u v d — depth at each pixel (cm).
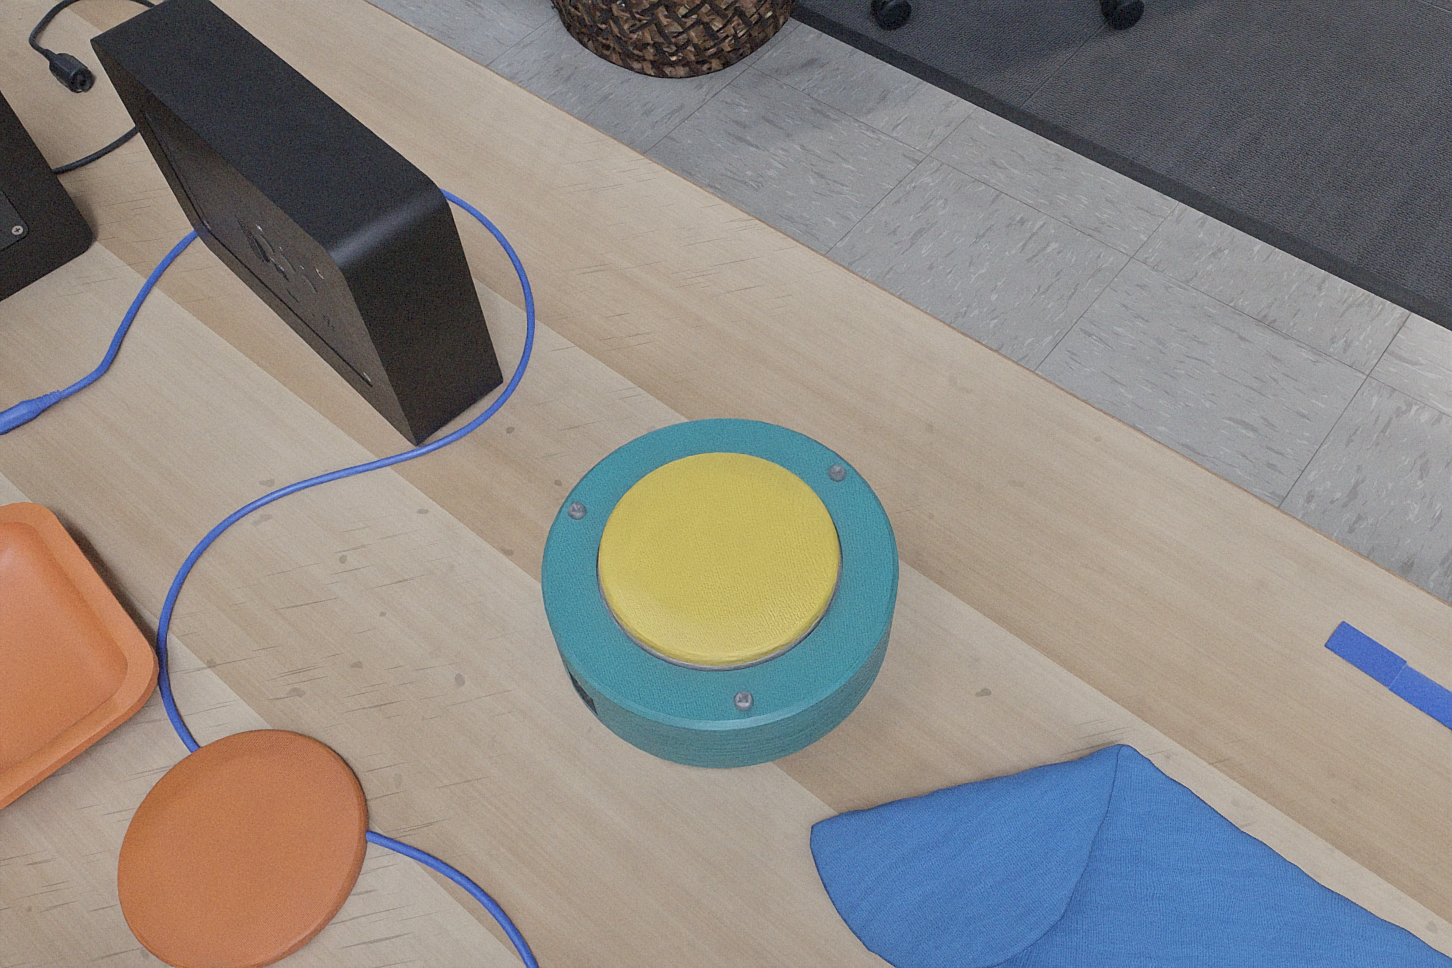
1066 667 38.7
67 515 43.0
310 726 38.4
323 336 44.1
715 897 35.2
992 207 155.8
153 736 38.4
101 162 53.0
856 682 35.9
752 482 37.5
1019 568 40.7
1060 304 146.7
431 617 40.4
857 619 35.8
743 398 44.9
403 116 54.0
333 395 45.6
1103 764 35.6
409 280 38.2
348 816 36.2
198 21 41.9
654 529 36.7
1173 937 33.9
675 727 34.5
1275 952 33.6
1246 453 134.2
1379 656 38.4
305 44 57.0
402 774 37.5
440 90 54.9
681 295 47.8
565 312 47.5
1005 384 44.9
